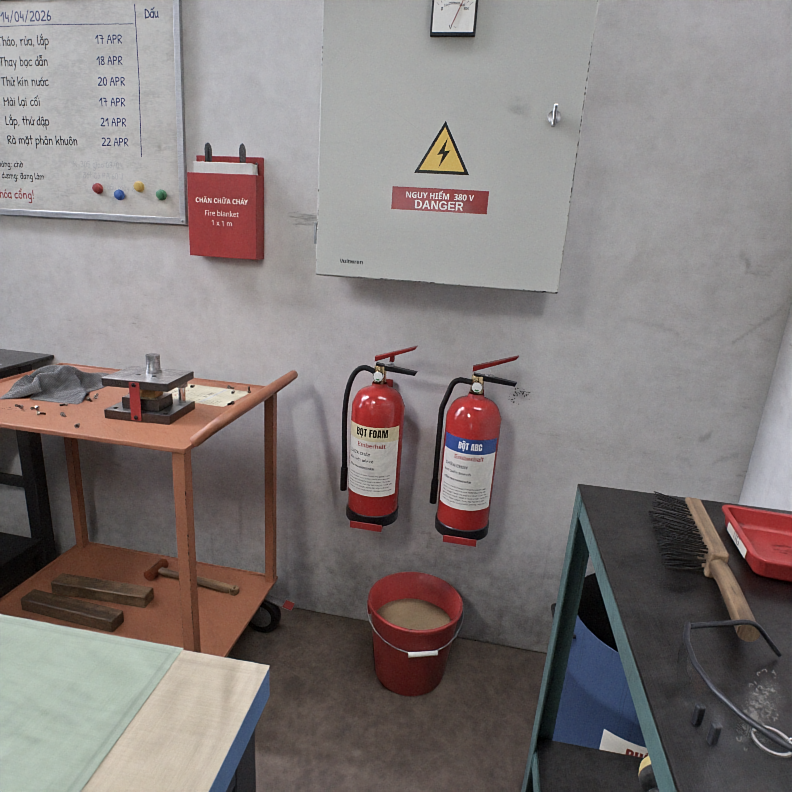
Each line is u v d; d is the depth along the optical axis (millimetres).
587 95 1278
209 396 1454
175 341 1656
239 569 1749
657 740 457
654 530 774
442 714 1457
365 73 1185
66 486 1887
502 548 1634
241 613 1560
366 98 1199
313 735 1370
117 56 1448
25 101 1530
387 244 1275
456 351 1502
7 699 407
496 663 1650
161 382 1208
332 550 1749
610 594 655
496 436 1406
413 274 1282
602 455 1502
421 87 1172
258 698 438
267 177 1472
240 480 1745
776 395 1333
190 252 1513
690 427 1437
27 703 405
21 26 1474
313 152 1432
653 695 481
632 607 601
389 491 1490
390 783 1259
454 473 1422
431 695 1517
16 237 1665
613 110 1277
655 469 1485
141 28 1417
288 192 1472
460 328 1483
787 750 380
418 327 1504
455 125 1180
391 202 1248
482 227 1226
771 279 1308
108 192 1556
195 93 1448
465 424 1376
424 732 1399
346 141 1231
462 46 1136
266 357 1613
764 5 1166
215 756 376
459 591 1702
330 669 1586
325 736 1369
